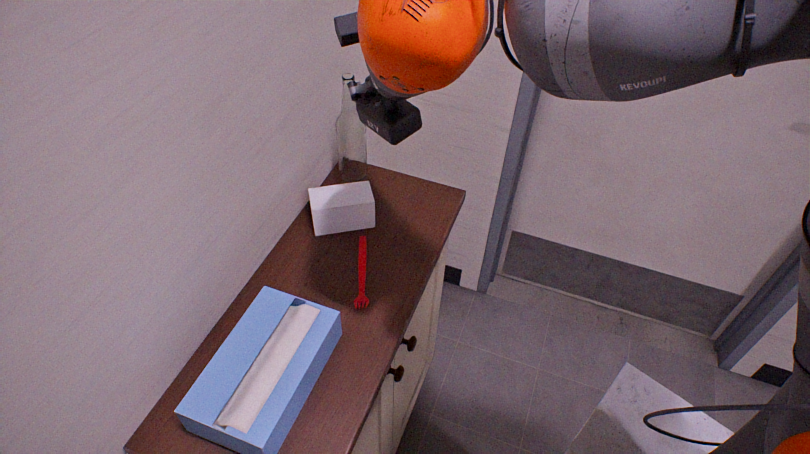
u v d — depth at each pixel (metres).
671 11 0.329
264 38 0.841
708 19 0.334
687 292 1.844
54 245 0.577
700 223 1.634
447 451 1.650
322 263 1.046
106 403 0.731
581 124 1.547
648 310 1.972
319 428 0.819
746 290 1.748
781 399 0.515
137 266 0.712
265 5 0.819
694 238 1.680
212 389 0.782
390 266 1.048
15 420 0.594
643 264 1.829
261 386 0.785
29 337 0.580
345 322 0.954
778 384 1.842
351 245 1.082
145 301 0.748
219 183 0.837
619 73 0.364
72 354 0.646
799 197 1.464
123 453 0.799
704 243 1.680
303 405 0.843
